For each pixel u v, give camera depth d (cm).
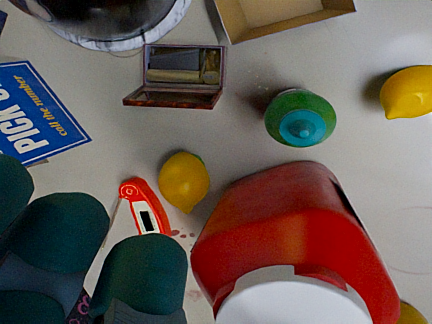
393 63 38.8
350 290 22.4
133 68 43.2
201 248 27.7
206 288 26.1
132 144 45.2
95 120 45.3
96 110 45.0
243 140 43.0
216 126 43.1
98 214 8.8
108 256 8.8
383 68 39.0
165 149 44.7
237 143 43.2
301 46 39.8
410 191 41.3
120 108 44.5
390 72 39.0
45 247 7.7
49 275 7.4
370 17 38.2
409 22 37.7
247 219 28.2
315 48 39.6
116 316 7.2
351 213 28.4
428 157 40.2
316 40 39.4
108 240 48.6
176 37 41.6
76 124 45.3
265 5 39.4
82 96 44.9
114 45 41.3
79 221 8.3
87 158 46.6
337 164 41.9
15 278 7.0
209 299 26.5
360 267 24.5
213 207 45.3
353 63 39.4
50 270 7.5
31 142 39.7
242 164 43.6
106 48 41.5
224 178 44.3
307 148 42.0
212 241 27.5
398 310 26.4
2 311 6.3
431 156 40.1
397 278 43.7
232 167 43.9
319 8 38.7
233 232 27.2
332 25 38.9
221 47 39.4
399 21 37.8
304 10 38.9
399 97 33.7
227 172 44.1
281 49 40.2
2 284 6.8
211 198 45.1
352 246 24.8
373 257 25.8
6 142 37.7
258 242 25.6
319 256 23.4
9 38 44.8
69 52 44.0
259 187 36.0
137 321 7.4
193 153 44.3
